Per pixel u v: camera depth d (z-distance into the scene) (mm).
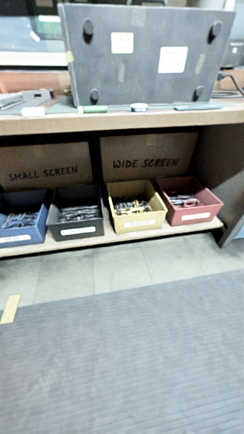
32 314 731
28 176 963
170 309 741
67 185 1047
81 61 407
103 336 666
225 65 893
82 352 629
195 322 701
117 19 373
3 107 460
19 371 593
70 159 938
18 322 709
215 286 820
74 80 429
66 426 501
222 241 978
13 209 1018
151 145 961
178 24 394
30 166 926
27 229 766
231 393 547
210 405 528
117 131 967
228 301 764
